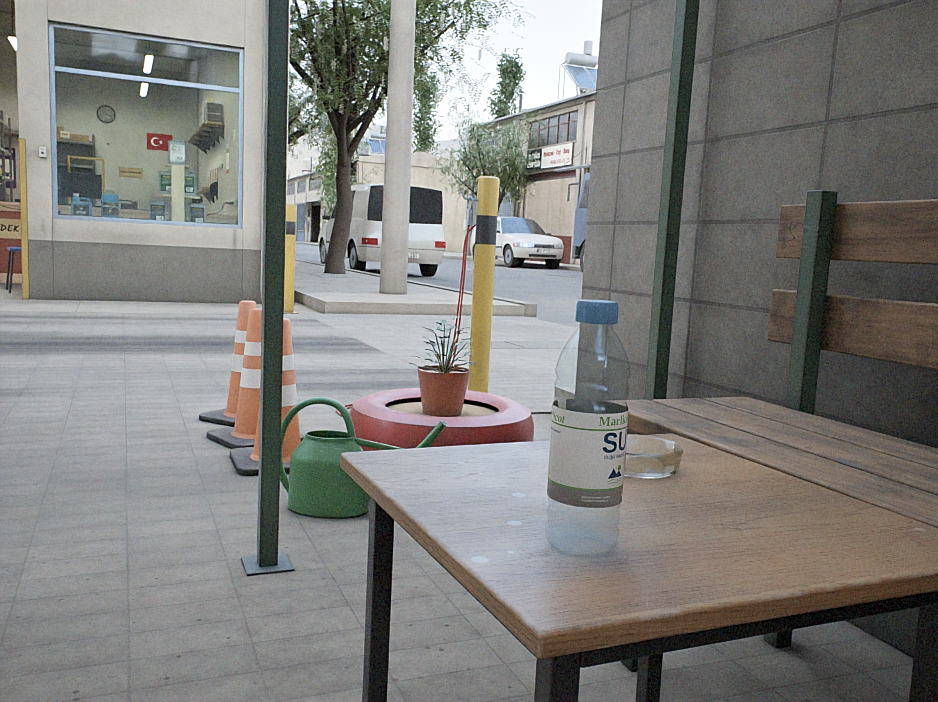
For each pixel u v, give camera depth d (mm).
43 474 2426
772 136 1887
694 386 2142
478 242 3514
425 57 12519
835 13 1725
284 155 1713
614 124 2487
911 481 1058
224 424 3134
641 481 955
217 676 1373
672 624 614
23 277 7763
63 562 1805
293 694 1329
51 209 7775
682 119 2056
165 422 3141
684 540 766
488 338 3570
